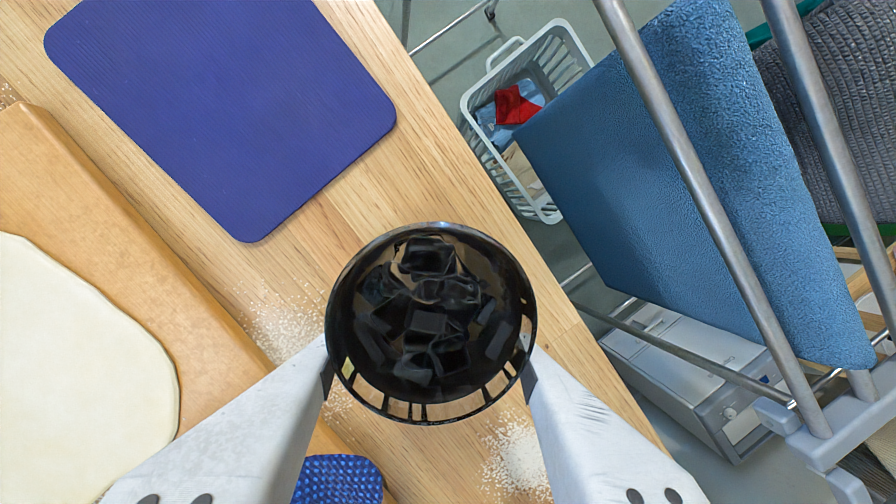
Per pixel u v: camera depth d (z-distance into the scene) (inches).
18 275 8.19
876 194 12.07
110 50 8.24
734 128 10.37
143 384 9.03
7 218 8.11
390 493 11.57
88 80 8.27
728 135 10.58
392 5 40.92
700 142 11.40
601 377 12.12
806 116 10.96
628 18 9.13
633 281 22.65
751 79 9.59
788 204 10.64
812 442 13.02
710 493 35.89
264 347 10.12
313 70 8.98
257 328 10.02
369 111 9.35
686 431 42.77
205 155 8.91
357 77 9.17
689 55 10.02
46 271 8.27
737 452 33.95
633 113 13.06
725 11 9.14
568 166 20.28
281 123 9.07
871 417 12.72
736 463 34.13
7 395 8.57
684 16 9.55
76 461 9.09
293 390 3.99
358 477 10.45
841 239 52.55
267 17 8.63
